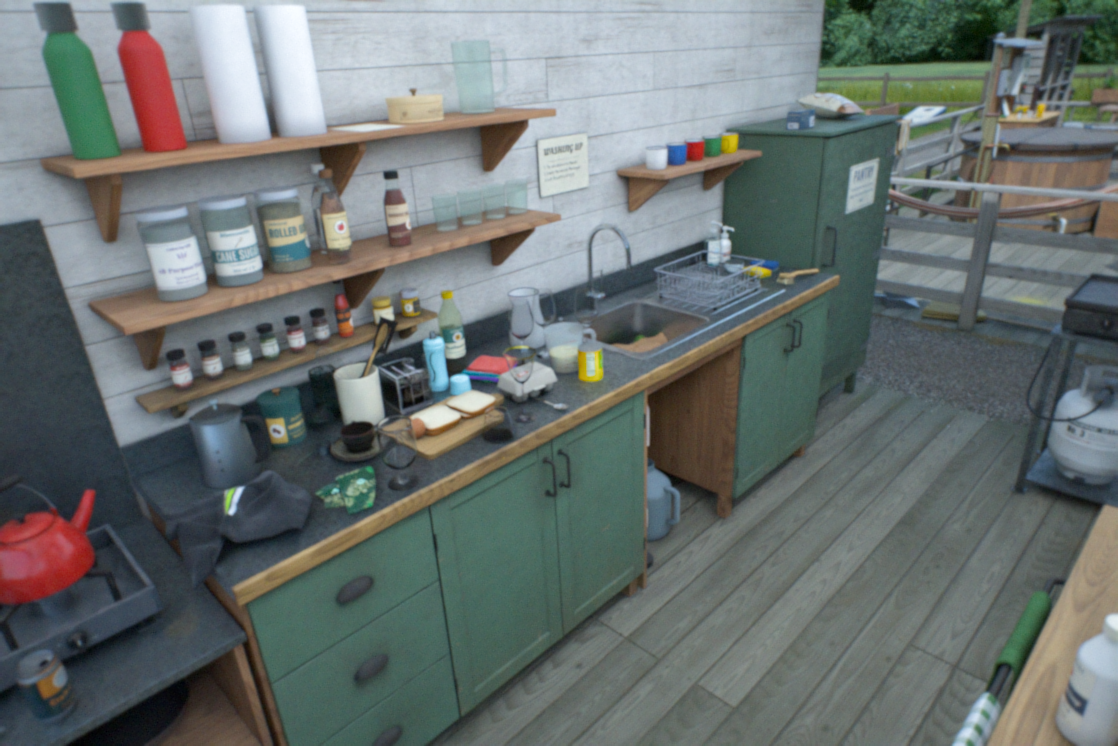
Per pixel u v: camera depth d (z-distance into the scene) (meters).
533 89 2.423
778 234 3.273
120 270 1.680
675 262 2.951
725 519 3.010
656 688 2.231
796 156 3.093
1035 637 1.352
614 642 2.414
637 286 3.068
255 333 1.952
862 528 2.909
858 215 3.382
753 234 3.364
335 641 1.638
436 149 2.211
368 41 1.966
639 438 2.322
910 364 4.343
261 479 1.633
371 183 2.084
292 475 1.780
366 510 1.624
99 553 1.655
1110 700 0.994
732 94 3.258
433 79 2.140
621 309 2.839
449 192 2.288
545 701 2.207
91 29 1.523
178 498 1.710
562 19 2.434
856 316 3.693
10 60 1.442
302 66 1.654
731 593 2.606
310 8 1.833
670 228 3.186
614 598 2.608
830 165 3.042
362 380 1.933
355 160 1.835
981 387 4.015
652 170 2.765
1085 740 1.035
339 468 1.800
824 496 3.126
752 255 3.405
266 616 1.489
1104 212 6.658
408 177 2.166
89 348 1.676
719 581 2.663
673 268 3.254
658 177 2.696
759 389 2.861
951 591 2.555
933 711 2.106
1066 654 1.203
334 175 1.925
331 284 2.076
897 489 3.147
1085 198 4.090
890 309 5.233
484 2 2.197
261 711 1.566
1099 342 2.692
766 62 3.388
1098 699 1.003
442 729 1.993
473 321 2.501
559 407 2.047
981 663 2.257
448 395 2.162
